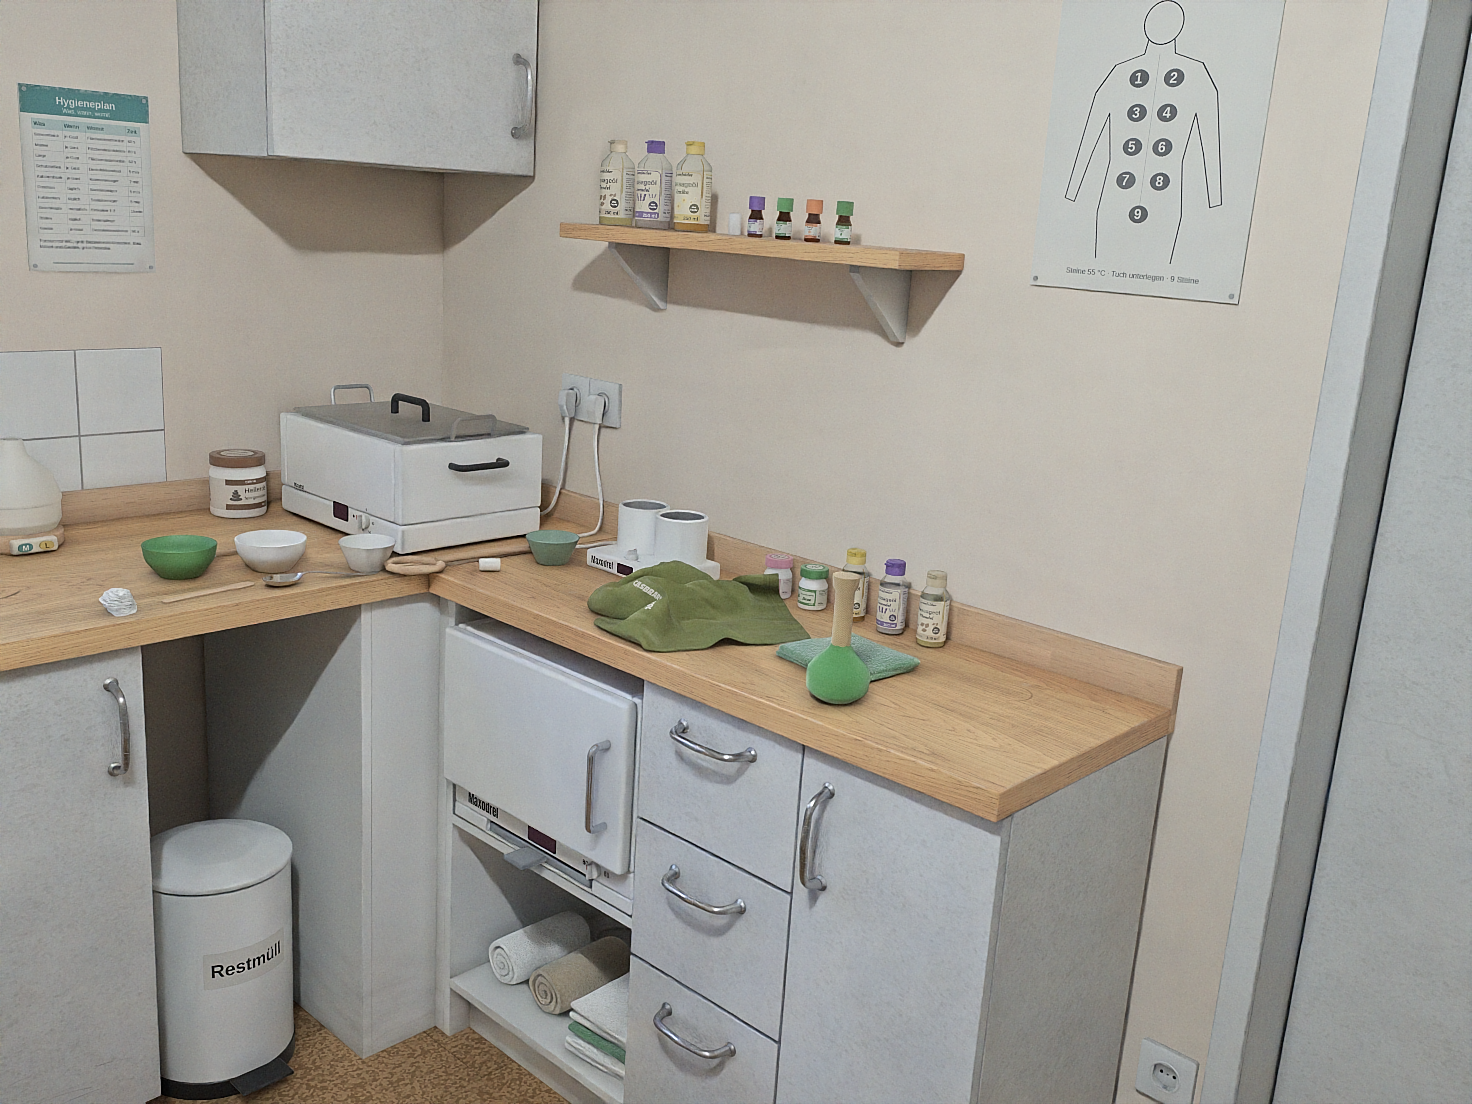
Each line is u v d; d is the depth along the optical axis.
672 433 2.397
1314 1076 1.882
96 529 2.320
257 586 2.056
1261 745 1.713
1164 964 1.864
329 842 2.335
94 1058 1.985
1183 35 1.667
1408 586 1.708
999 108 1.861
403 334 2.770
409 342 2.784
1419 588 1.699
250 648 2.442
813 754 1.696
